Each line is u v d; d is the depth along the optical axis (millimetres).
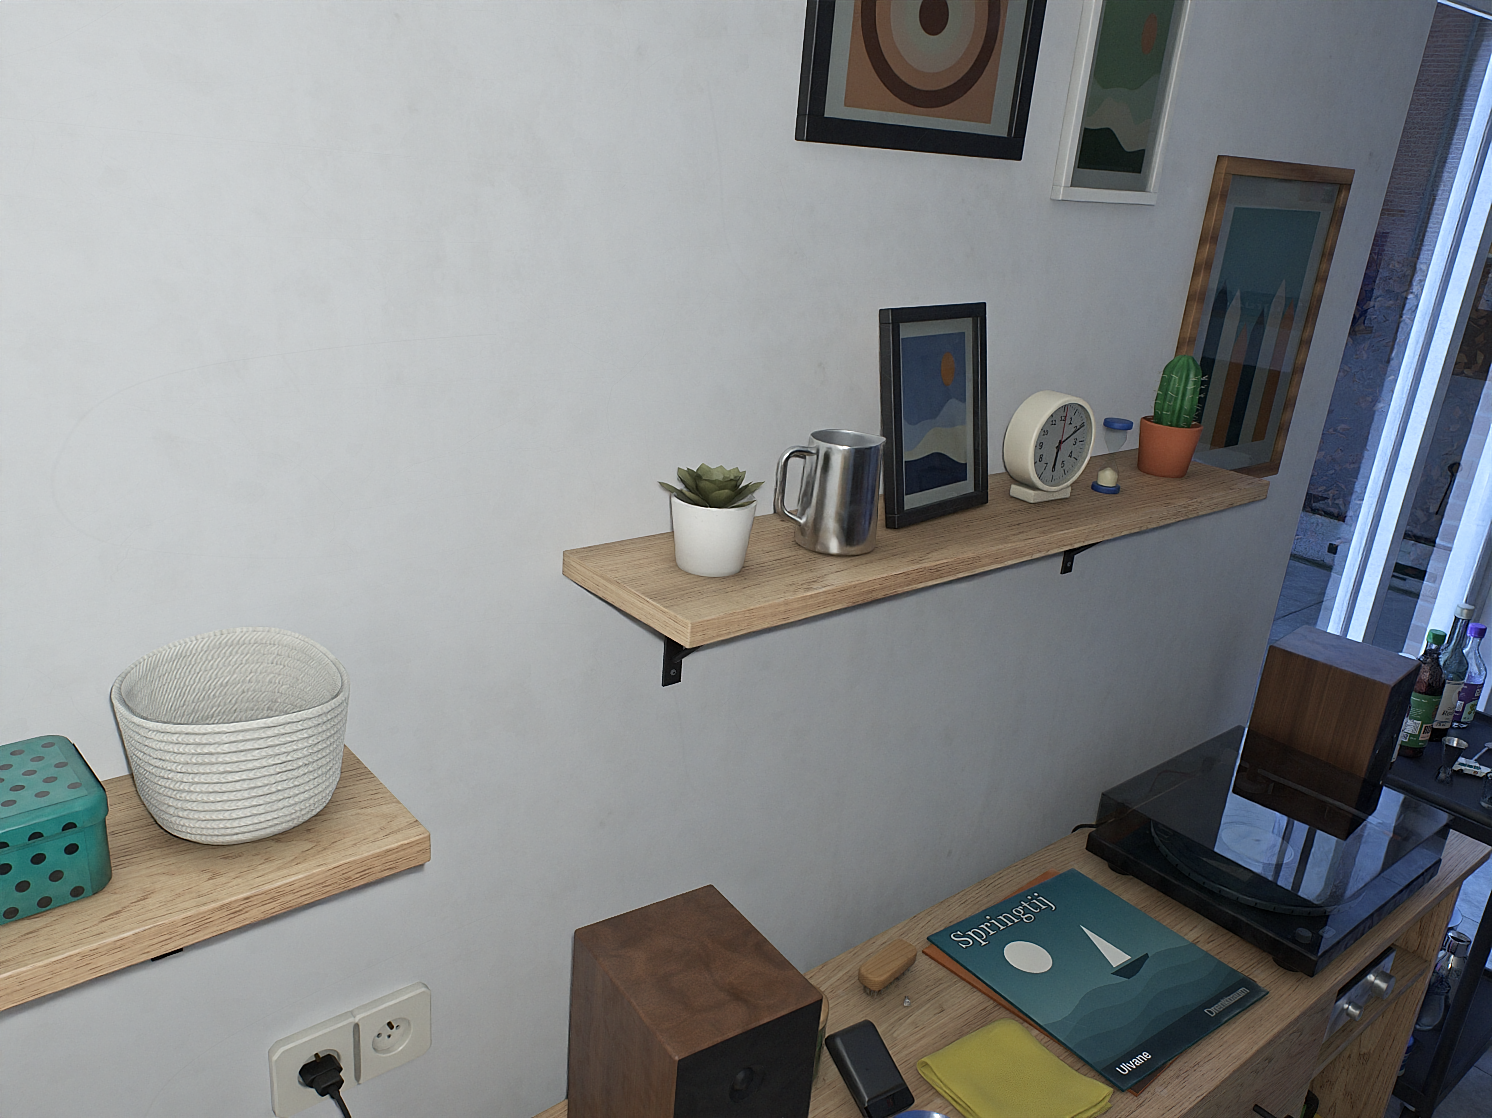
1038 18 1259
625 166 1006
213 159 797
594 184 992
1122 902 1671
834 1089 1306
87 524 818
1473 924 3094
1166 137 1482
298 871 792
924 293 1304
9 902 716
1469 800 2253
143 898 754
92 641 845
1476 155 2509
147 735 752
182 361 825
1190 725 2142
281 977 1040
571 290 1009
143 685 834
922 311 1213
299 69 815
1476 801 2251
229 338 840
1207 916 1629
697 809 1330
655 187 1032
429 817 1089
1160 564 1869
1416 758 2404
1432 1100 2278
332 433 911
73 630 835
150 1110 997
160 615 870
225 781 764
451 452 984
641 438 1110
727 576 1058
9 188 730
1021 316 1431
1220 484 1534
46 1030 916
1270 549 2124
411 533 983
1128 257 1540
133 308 794
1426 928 2000
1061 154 1372
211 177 800
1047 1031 1411
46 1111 938
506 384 997
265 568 911
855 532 1128
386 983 1118
